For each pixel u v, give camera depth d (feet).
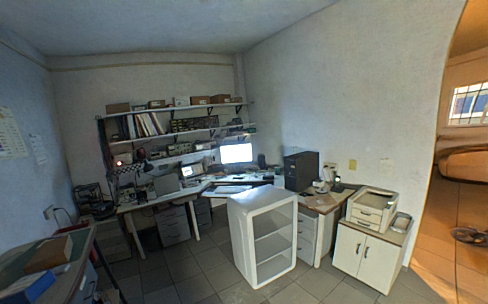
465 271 4.225
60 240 2.777
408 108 3.852
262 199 4.976
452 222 5.961
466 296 3.722
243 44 8.408
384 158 4.687
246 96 10.148
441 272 4.197
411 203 4.099
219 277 5.592
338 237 4.923
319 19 5.395
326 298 4.194
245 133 9.502
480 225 5.748
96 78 6.595
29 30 4.287
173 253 6.940
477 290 3.849
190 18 5.433
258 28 6.757
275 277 5.235
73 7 3.674
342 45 5.020
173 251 7.069
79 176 6.697
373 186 5.110
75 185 6.622
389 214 3.806
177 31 6.217
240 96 9.947
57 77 5.741
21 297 1.863
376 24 3.967
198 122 8.843
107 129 7.176
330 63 5.573
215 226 8.839
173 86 8.480
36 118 4.468
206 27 6.268
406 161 4.125
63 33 4.504
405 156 4.133
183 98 7.798
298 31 6.287
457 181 9.068
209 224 8.550
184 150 8.195
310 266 5.573
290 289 4.780
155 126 7.368
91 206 6.568
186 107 7.896
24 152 3.750
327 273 5.104
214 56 9.344
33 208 3.677
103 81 6.781
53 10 3.711
